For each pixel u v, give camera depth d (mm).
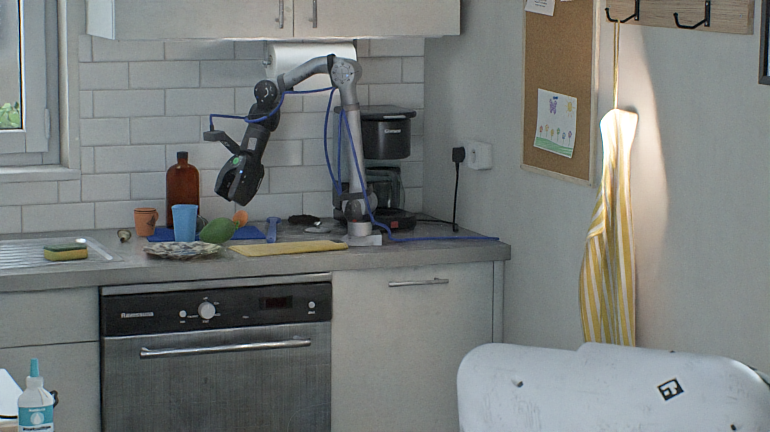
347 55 4966
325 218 5253
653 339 4138
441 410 4851
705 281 3917
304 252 4665
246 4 4745
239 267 4543
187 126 5078
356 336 4730
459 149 4964
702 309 3934
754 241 3731
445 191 5216
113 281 4429
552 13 4499
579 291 4175
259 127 4817
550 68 4538
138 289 4468
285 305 4608
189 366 4542
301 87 4929
